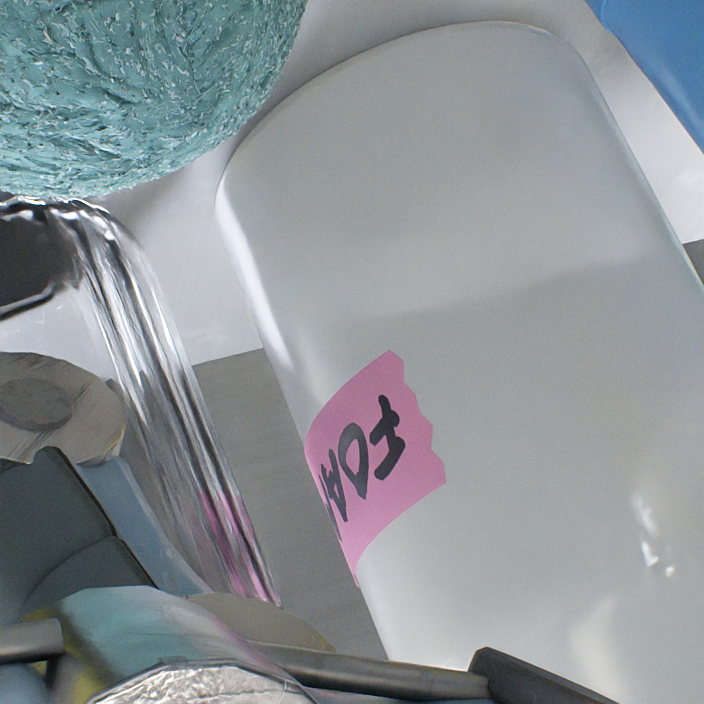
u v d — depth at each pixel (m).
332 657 0.093
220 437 0.993
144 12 0.217
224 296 0.434
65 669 0.085
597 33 0.387
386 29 0.354
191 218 0.393
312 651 0.093
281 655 0.092
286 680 0.083
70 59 0.217
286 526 0.977
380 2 0.344
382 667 0.094
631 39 0.353
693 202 0.490
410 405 0.327
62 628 0.091
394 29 0.355
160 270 0.409
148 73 0.222
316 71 0.358
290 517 0.980
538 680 0.094
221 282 0.426
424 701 0.095
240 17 0.227
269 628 0.124
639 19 0.348
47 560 0.127
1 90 0.220
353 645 0.953
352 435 0.338
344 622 0.958
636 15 0.348
